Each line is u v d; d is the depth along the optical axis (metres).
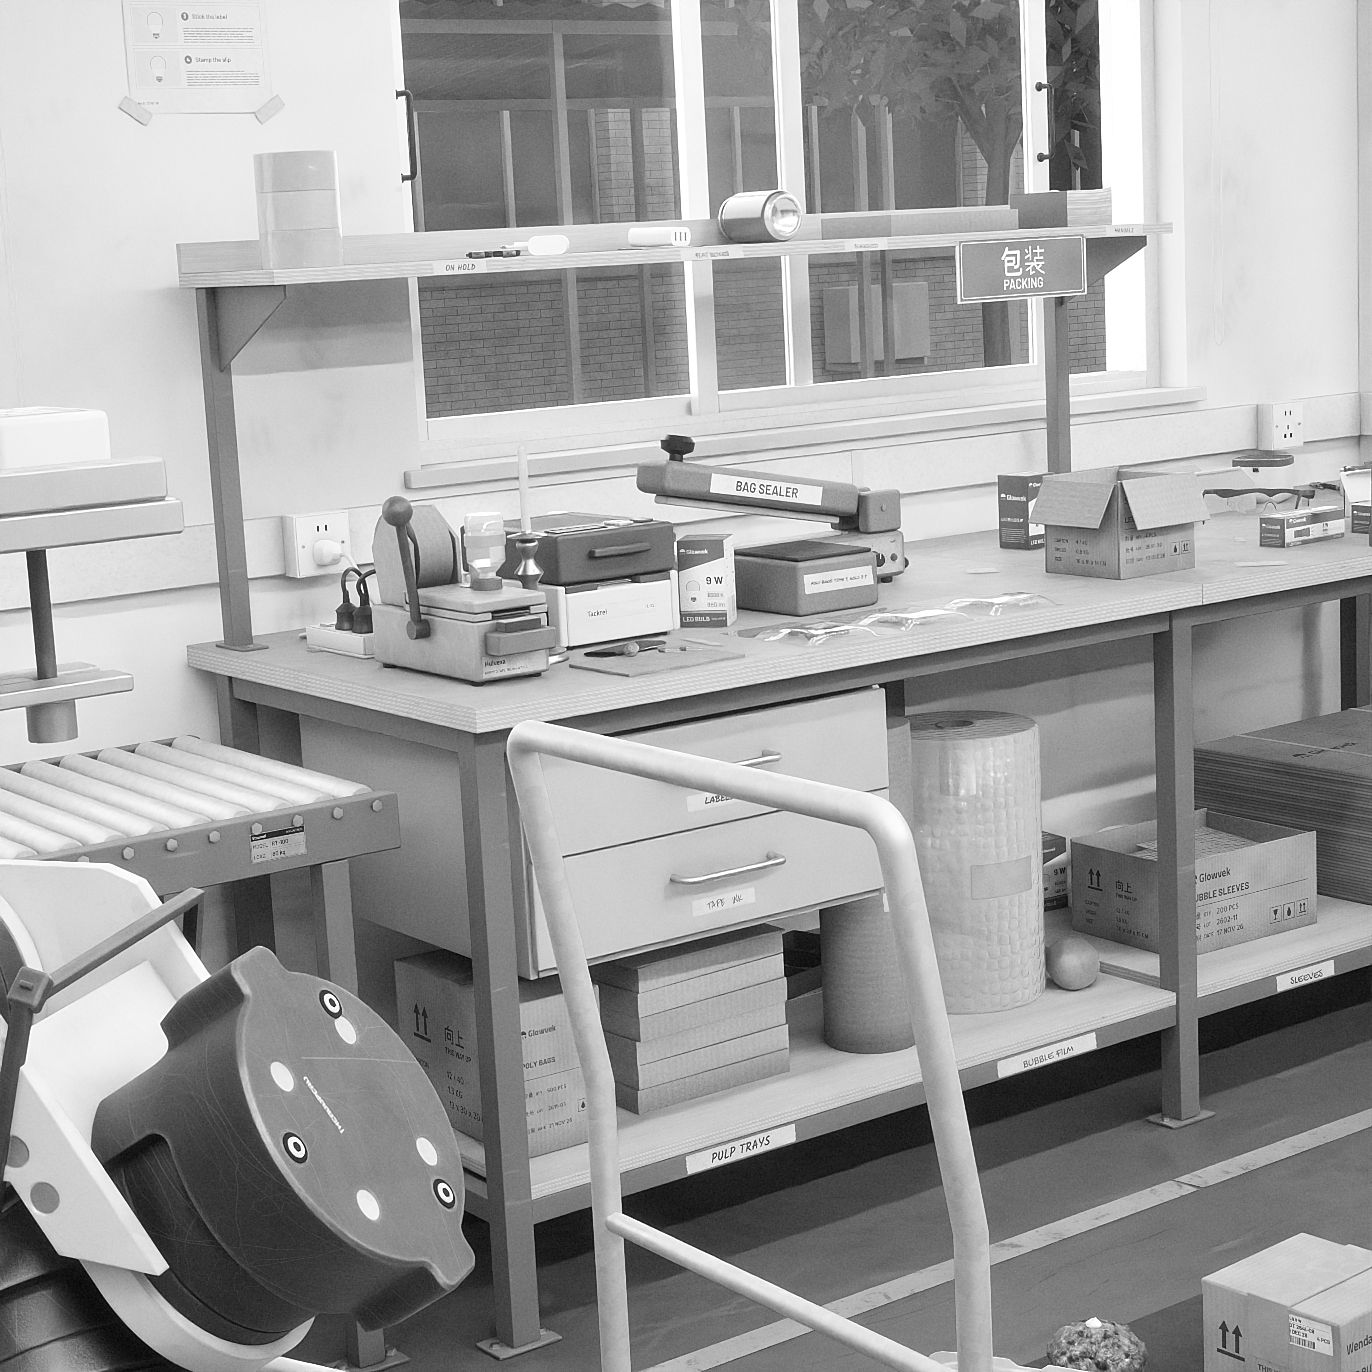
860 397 4.347
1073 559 3.808
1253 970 3.883
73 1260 0.495
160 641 3.563
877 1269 3.345
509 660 3.117
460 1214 0.501
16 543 0.834
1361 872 4.204
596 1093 2.183
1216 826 4.264
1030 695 4.554
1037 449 4.465
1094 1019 3.692
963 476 4.371
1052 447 4.382
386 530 3.253
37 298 3.406
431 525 3.239
